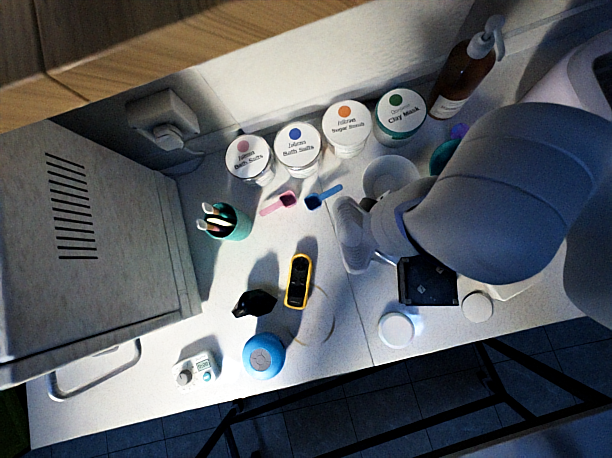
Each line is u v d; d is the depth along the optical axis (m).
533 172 0.125
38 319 0.273
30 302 0.270
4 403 1.401
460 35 0.488
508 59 0.566
